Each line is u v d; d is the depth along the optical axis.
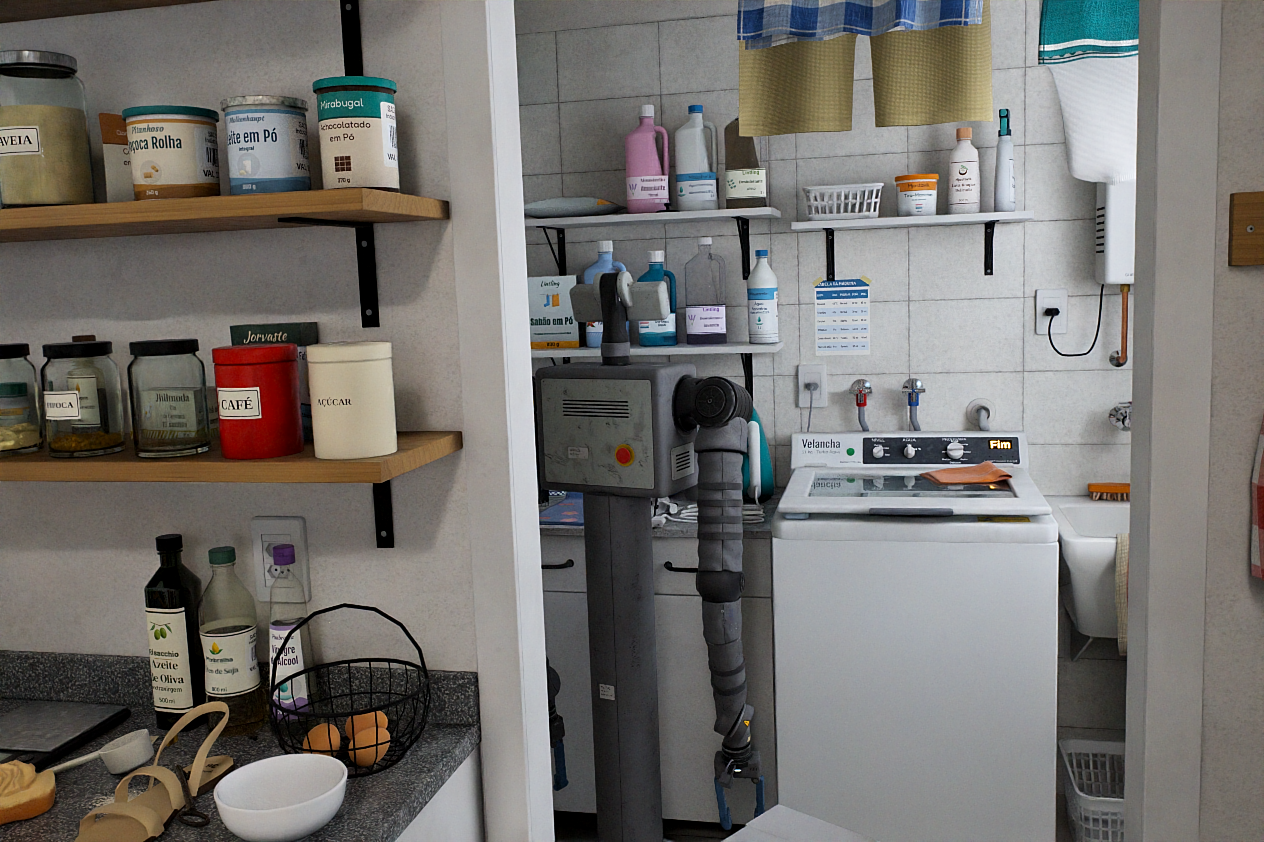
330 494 1.530
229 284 1.523
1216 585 1.289
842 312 3.098
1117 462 2.988
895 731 2.533
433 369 1.472
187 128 1.346
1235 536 1.277
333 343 1.270
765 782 2.760
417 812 1.312
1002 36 2.914
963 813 2.522
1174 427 1.265
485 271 1.425
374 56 1.434
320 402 1.262
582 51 3.167
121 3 1.464
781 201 3.097
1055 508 2.870
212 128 1.379
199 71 1.492
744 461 3.015
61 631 1.660
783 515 2.550
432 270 1.454
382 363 1.274
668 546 2.736
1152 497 1.280
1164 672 1.303
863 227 2.972
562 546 2.799
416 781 1.340
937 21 1.831
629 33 3.130
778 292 3.131
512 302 1.468
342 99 1.288
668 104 3.132
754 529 2.676
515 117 1.487
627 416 2.325
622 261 3.220
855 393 3.046
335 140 1.297
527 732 1.514
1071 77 2.140
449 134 1.412
